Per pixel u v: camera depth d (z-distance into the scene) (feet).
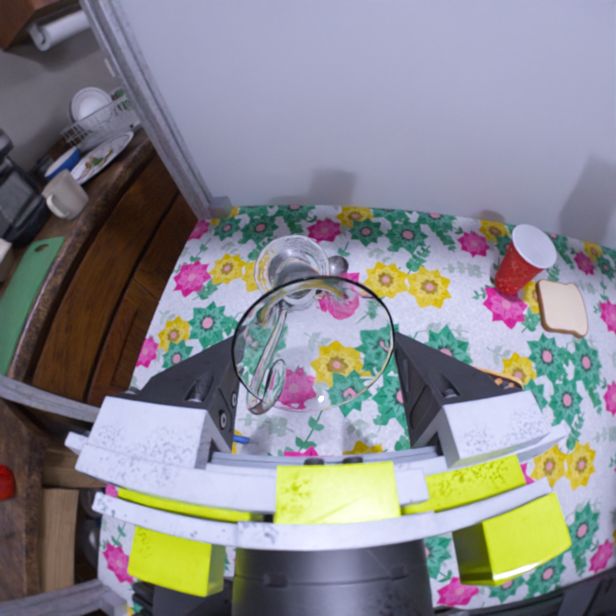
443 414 0.266
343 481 0.180
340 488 0.175
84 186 1.762
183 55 0.902
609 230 1.169
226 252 1.703
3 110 1.300
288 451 1.107
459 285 1.362
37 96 1.676
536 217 1.371
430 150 1.233
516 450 0.237
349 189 1.608
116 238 1.869
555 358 1.071
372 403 1.159
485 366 1.141
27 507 0.729
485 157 1.159
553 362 1.065
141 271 2.214
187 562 0.185
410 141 1.218
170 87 1.067
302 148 1.394
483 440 0.229
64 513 1.019
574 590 0.362
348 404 1.174
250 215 1.835
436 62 0.808
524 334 1.169
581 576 0.443
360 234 1.613
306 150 1.402
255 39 0.843
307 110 1.173
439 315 1.303
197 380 0.325
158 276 2.454
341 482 0.179
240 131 1.331
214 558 0.204
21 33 0.886
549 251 1.015
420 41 0.742
